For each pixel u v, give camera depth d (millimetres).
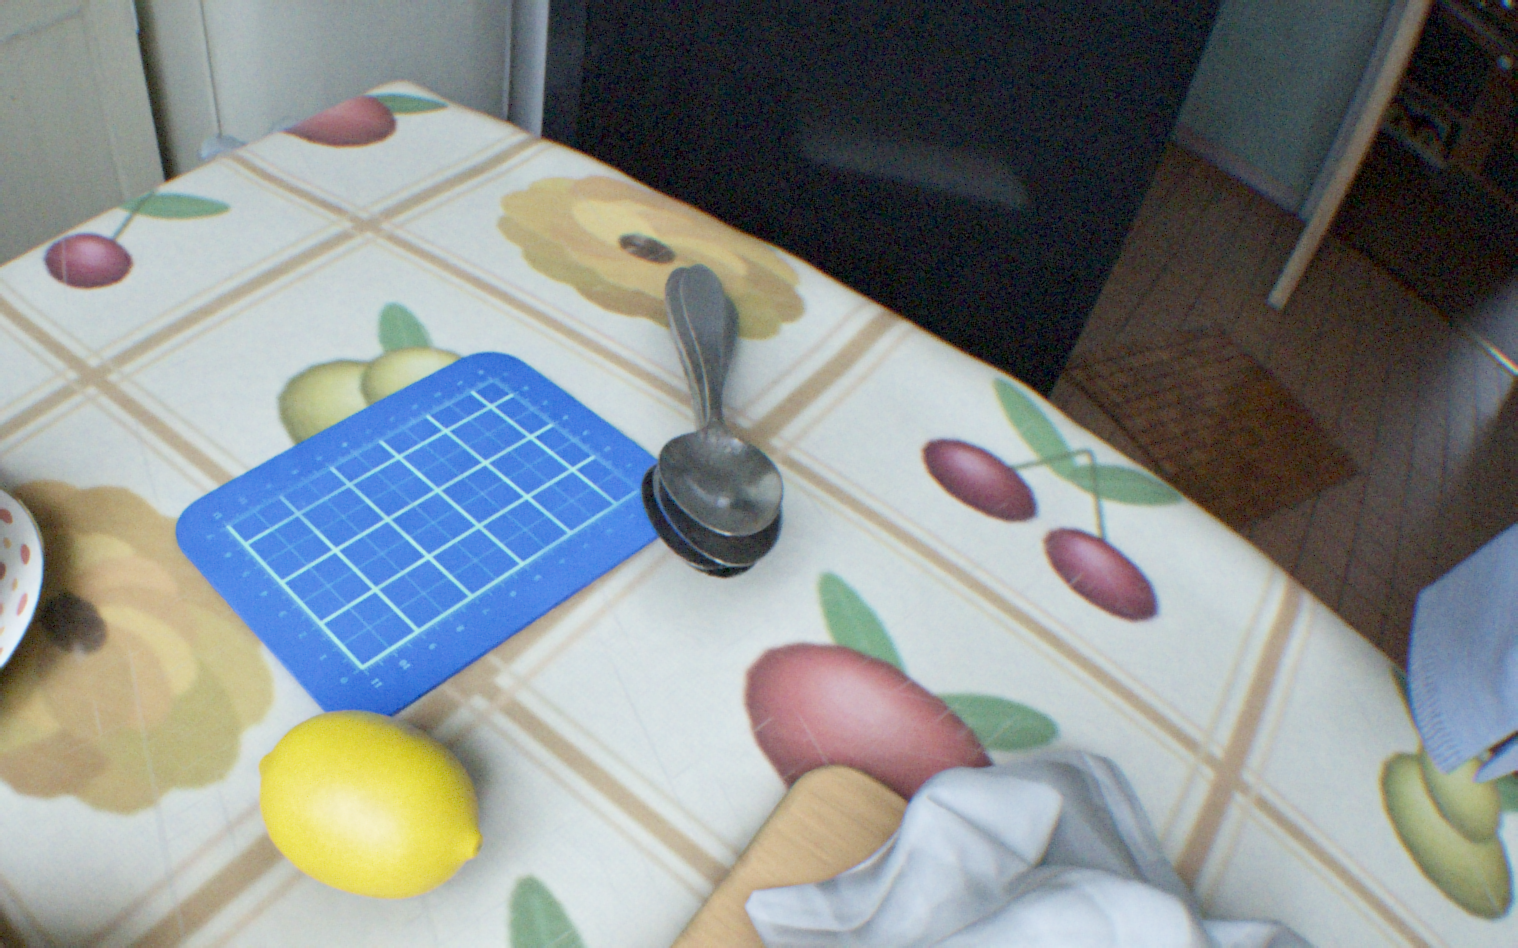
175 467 425
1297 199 2049
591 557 387
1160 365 1619
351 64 1266
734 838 325
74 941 312
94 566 396
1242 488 1440
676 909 312
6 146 1144
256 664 368
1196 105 2134
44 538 406
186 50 1205
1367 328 1784
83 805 338
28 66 1089
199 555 393
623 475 411
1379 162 2462
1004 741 340
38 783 343
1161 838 316
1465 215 2346
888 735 344
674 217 521
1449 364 1742
